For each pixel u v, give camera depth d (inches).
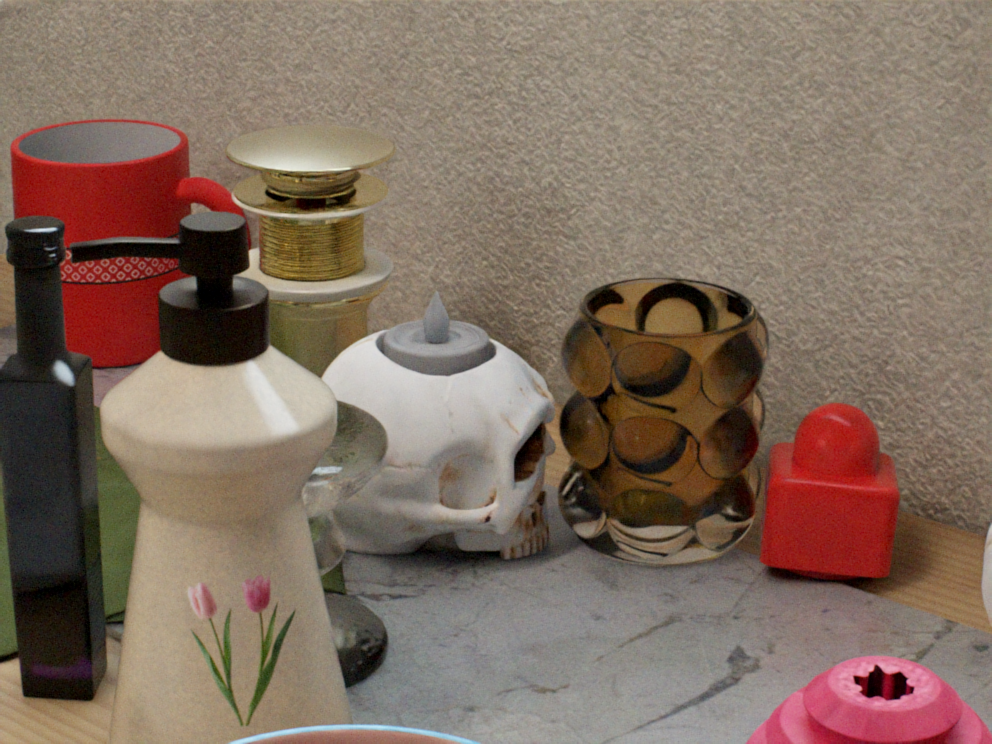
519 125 37.18
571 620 29.88
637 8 35.08
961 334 32.75
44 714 27.15
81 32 43.80
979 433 32.95
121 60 43.21
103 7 43.20
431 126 38.43
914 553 32.36
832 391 34.46
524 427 30.59
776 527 30.83
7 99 45.84
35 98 45.23
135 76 43.06
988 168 31.82
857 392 34.17
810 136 33.61
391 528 30.76
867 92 32.80
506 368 30.94
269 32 40.41
